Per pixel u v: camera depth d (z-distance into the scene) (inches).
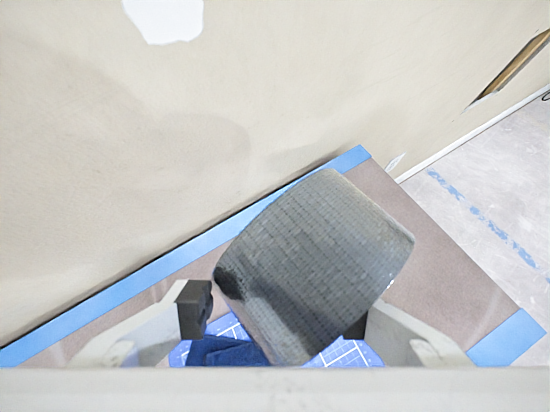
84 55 5.33
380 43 10.42
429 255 13.07
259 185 15.49
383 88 13.82
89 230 10.20
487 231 41.67
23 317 13.13
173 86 7.01
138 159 8.51
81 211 9.07
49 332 13.14
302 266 2.87
